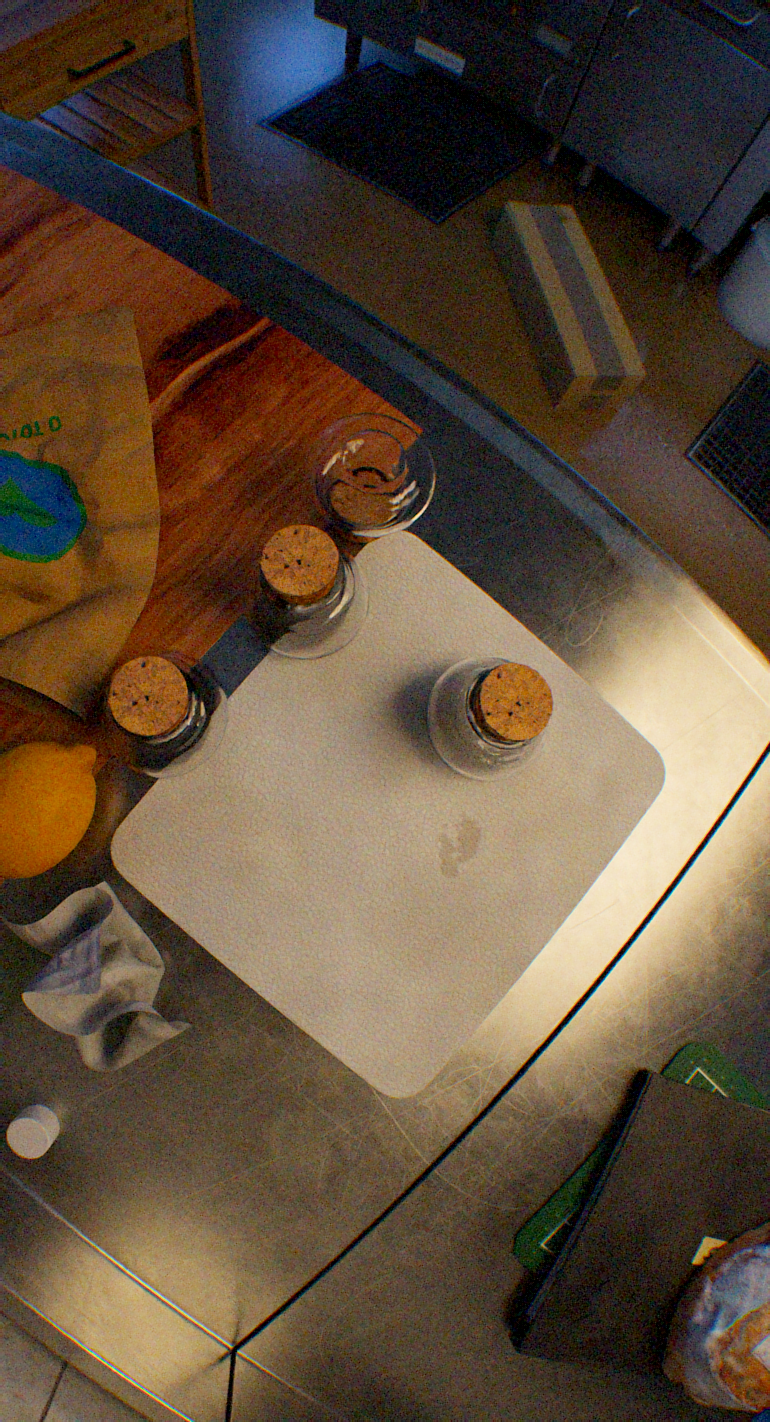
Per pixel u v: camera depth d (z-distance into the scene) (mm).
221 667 486
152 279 499
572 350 1287
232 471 490
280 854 477
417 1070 470
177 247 504
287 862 477
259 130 1469
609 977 476
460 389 489
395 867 477
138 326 497
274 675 483
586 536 491
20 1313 367
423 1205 468
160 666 400
